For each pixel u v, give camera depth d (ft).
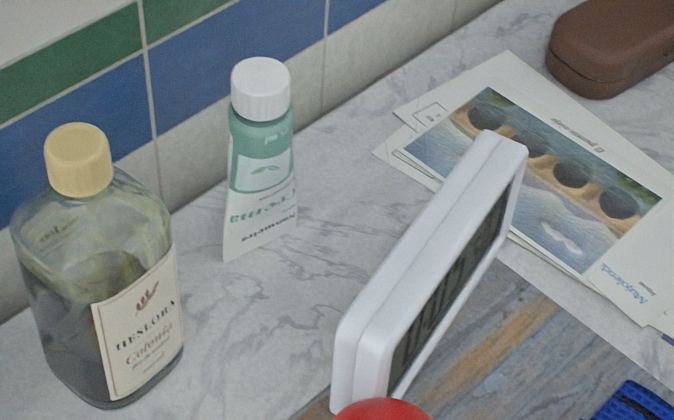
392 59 2.506
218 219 2.084
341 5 2.212
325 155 2.218
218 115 2.119
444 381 1.863
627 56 2.294
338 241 2.064
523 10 2.584
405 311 1.616
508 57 2.448
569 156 2.236
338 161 2.208
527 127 2.289
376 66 2.469
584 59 2.301
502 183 1.815
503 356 1.905
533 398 1.850
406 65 2.423
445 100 2.338
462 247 1.730
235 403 1.812
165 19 1.835
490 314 1.966
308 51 2.222
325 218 2.102
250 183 1.834
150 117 1.964
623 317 1.981
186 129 2.068
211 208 2.102
